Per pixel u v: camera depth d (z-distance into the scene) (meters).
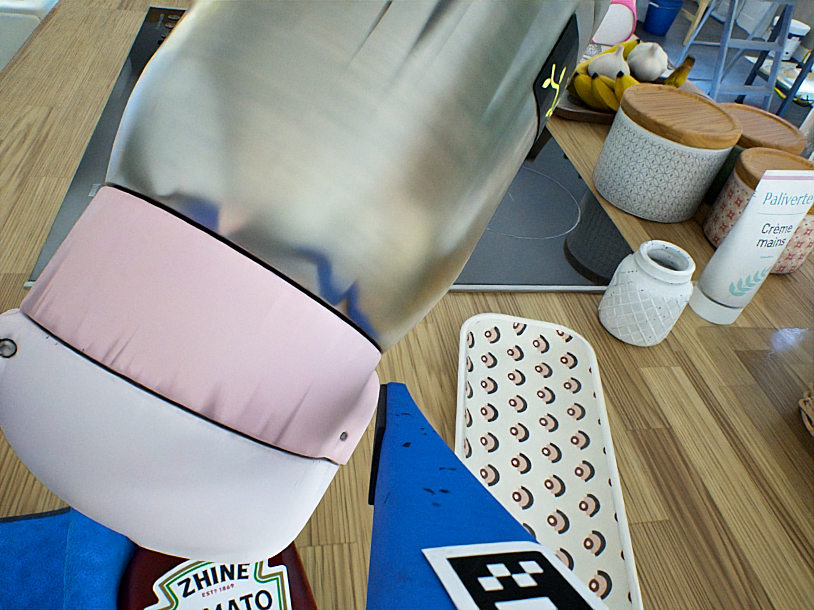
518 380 0.437
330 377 0.094
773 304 0.575
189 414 0.082
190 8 0.096
